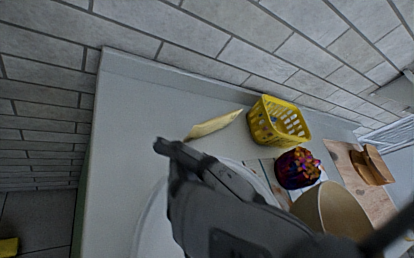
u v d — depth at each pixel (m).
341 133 0.897
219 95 0.510
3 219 0.793
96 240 0.245
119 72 0.380
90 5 0.284
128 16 0.308
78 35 0.319
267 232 0.114
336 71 0.548
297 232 0.112
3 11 0.270
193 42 0.373
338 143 0.816
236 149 0.465
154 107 0.395
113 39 0.336
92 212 0.256
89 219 0.251
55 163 0.695
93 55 0.355
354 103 0.755
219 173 0.146
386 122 1.042
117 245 0.254
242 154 0.467
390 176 0.761
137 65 0.374
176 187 0.152
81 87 0.415
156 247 0.273
